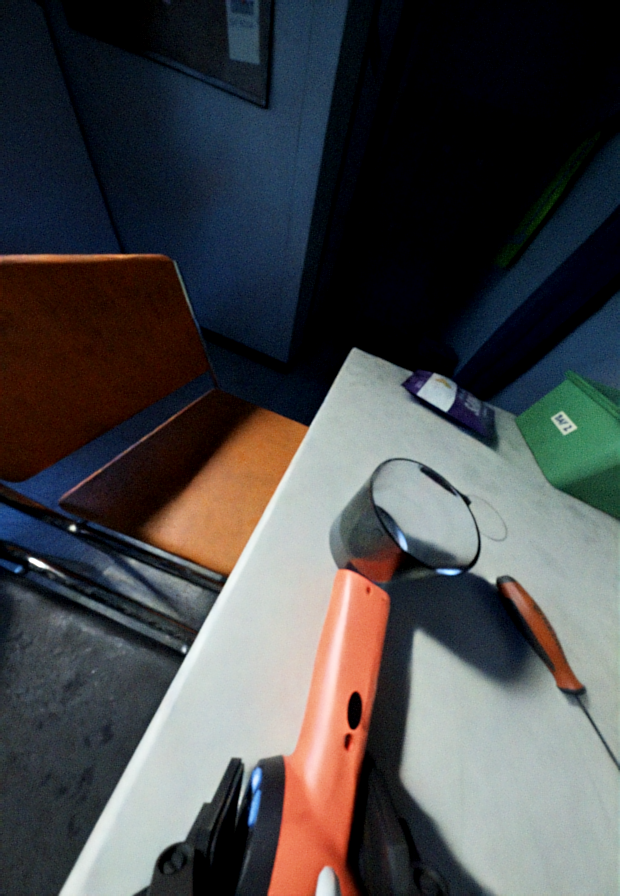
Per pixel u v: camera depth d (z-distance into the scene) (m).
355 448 0.296
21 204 1.008
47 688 0.256
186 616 0.646
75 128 1.063
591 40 1.528
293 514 0.207
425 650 0.165
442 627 0.179
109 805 0.098
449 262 2.147
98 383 0.389
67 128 1.041
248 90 0.859
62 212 1.130
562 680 0.165
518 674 0.172
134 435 0.991
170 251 1.359
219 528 0.417
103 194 1.266
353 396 0.389
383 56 1.249
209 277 1.390
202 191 1.115
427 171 1.831
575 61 1.591
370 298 2.542
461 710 0.149
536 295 0.934
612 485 0.326
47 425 0.339
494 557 0.240
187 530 0.400
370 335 2.851
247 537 0.420
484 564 0.230
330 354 2.223
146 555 0.390
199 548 0.386
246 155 0.983
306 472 0.245
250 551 0.176
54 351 0.328
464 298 2.047
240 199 1.089
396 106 1.588
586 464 0.331
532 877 0.114
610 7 1.440
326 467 0.258
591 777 0.145
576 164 1.167
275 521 0.197
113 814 0.095
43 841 0.202
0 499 0.319
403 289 2.393
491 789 0.130
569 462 0.354
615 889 0.117
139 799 0.099
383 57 1.254
